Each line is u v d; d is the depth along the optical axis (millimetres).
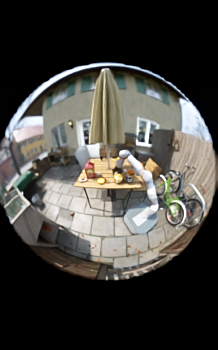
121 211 1052
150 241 430
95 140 576
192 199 345
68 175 2060
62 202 1153
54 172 2254
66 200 1217
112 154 1624
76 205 1145
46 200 1088
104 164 1099
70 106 1452
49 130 1992
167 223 581
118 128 554
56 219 773
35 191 1229
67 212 972
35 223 216
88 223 847
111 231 733
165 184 966
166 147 1465
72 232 646
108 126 533
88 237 622
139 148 2576
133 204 1154
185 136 568
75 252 324
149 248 318
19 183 514
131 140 2407
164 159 1660
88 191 1494
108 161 892
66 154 2886
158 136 1759
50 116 1516
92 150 3028
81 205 1158
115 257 312
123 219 875
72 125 2037
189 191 575
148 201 1152
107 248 468
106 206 1161
